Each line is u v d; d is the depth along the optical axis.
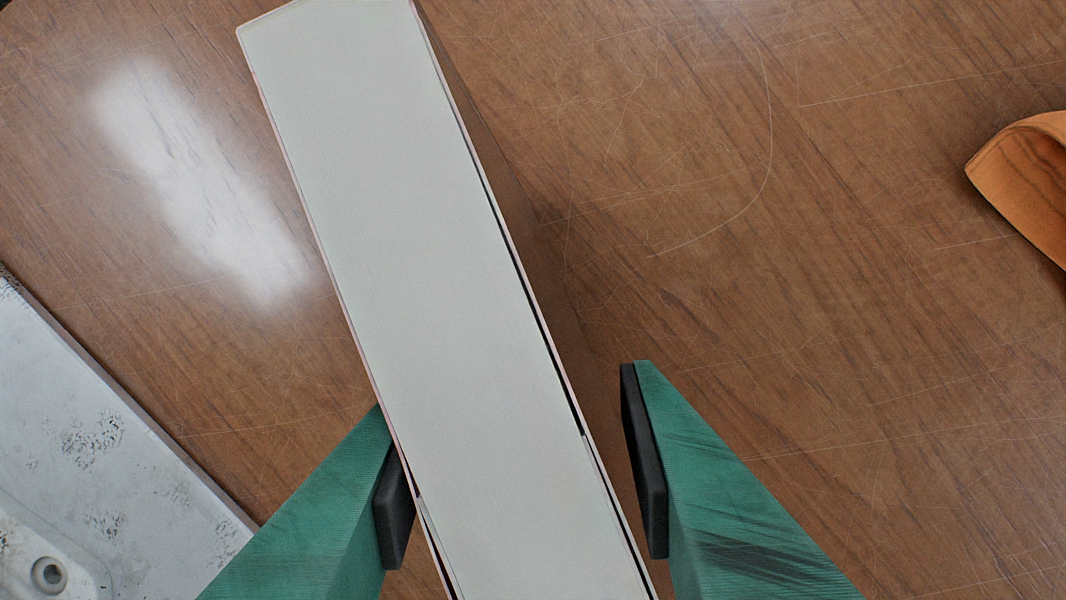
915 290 0.275
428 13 0.287
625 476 0.124
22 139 0.305
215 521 0.294
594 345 0.287
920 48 0.271
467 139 0.078
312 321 0.297
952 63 0.270
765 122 0.277
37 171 0.305
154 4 0.297
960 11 0.269
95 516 0.299
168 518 0.296
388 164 0.079
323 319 0.296
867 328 0.277
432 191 0.078
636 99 0.281
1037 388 0.272
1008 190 0.264
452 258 0.078
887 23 0.272
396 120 0.078
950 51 0.270
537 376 0.078
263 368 0.300
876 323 0.277
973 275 0.273
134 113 0.300
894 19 0.271
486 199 0.078
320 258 0.295
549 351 0.081
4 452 0.301
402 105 0.078
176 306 0.302
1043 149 0.258
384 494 0.076
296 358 0.298
